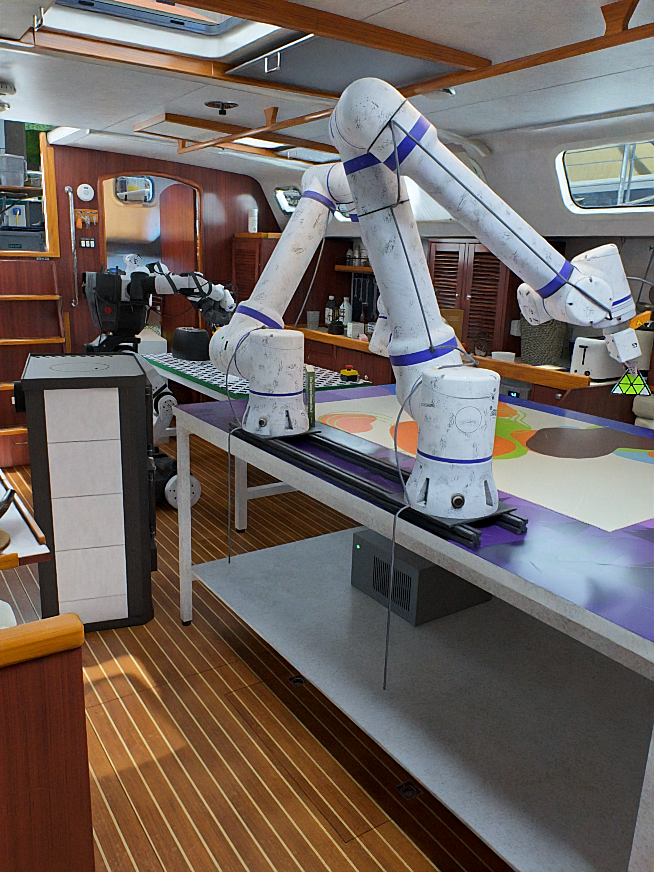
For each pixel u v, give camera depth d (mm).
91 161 4634
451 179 1352
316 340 4785
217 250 5253
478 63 2160
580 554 1354
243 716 2195
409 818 1818
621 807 1572
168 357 4470
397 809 1847
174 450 5042
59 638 962
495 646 2207
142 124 3548
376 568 2443
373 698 1929
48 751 1001
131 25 2177
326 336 4676
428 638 2240
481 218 1380
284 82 2502
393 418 2418
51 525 2501
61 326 4627
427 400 1421
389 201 1471
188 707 2228
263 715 2202
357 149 1441
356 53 2112
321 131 3476
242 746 2061
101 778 1919
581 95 2477
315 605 2425
